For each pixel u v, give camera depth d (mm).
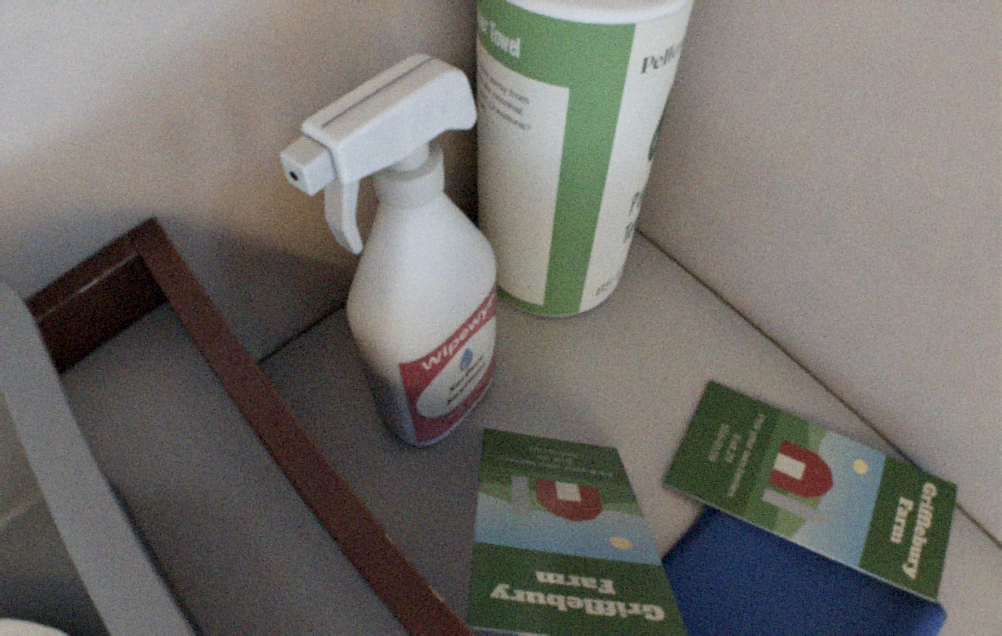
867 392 474
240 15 299
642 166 413
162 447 313
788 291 486
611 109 350
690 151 483
